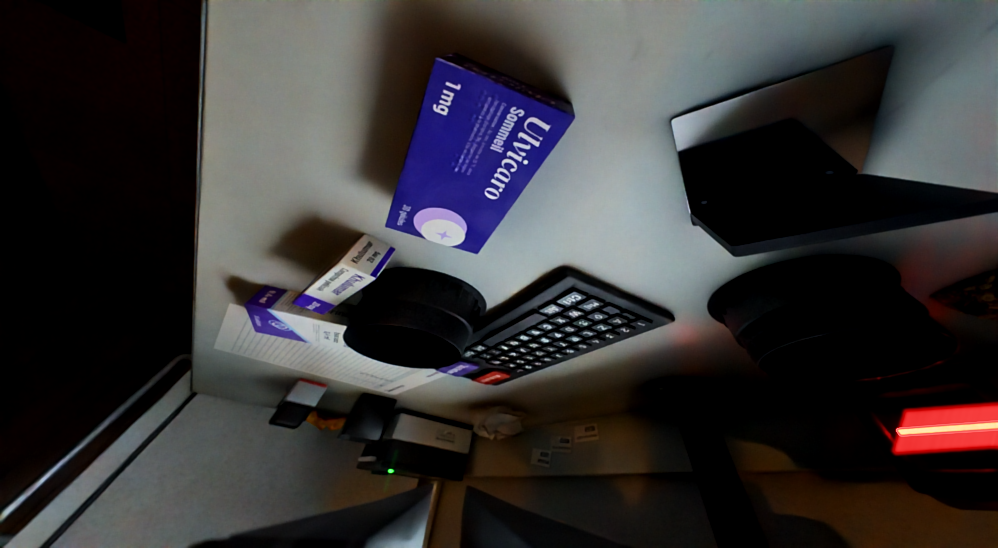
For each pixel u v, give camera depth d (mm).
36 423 1527
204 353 507
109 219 1583
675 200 194
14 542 522
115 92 1052
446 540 708
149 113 1100
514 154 148
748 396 418
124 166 1301
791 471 352
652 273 249
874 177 156
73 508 571
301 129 181
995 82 133
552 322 299
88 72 1008
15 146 1274
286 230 251
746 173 173
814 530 325
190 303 2183
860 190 148
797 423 366
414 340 328
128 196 1439
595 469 518
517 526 68
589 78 146
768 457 367
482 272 269
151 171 1308
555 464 582
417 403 619
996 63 128
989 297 212
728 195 185
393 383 533
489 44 140
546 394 502
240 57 154
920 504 288
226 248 278
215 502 663
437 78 126
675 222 207
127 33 908
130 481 623
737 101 146
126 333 1910
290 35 144
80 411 1622
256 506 690
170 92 1034
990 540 254
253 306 299
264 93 166
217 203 235
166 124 1128
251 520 673
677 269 243
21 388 1571
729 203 189
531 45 138
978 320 256
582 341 322
